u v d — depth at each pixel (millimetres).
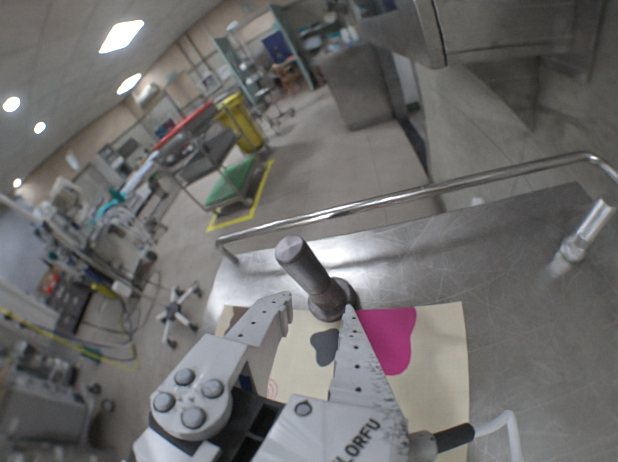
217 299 243
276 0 3045
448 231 171
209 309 238
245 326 83
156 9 1840
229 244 1808
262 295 219
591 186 131
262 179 2311
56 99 1666
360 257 198
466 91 416
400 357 127
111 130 4431
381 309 157
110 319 2059
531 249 120
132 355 1436
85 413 862
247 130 2366
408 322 140
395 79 1607
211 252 1860
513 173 122
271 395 143
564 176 180
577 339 65
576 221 104
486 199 500
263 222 1787
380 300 163
